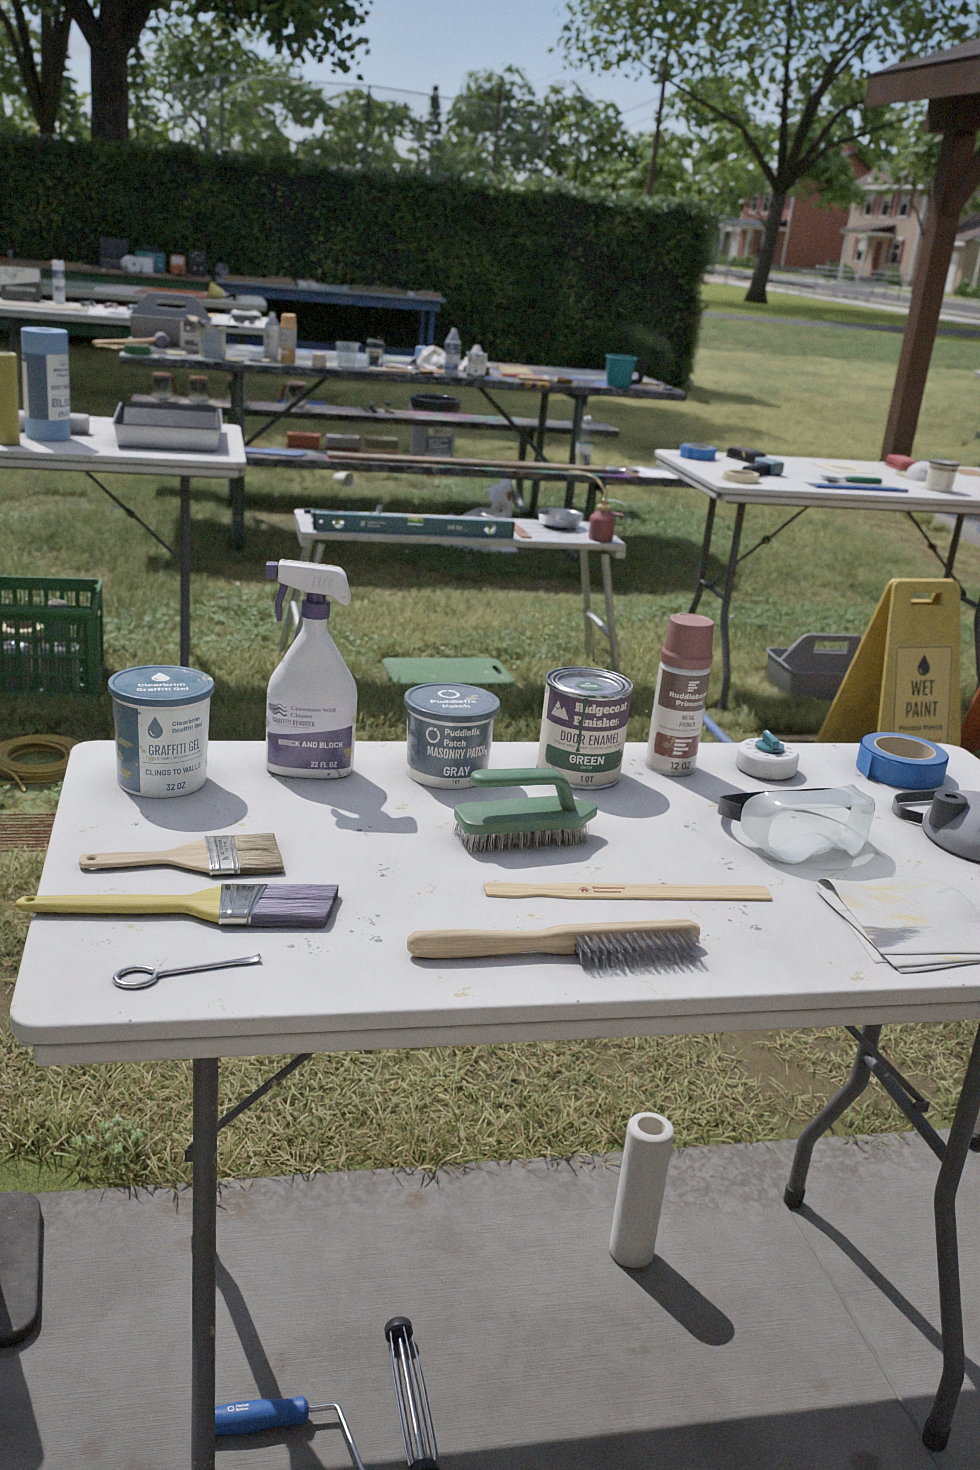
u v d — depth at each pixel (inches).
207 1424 54.19
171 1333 66.08
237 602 182.00
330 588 57.97
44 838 115.20
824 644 188.17
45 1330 65.55
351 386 410.99
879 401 524.54
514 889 52.15
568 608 196.58
